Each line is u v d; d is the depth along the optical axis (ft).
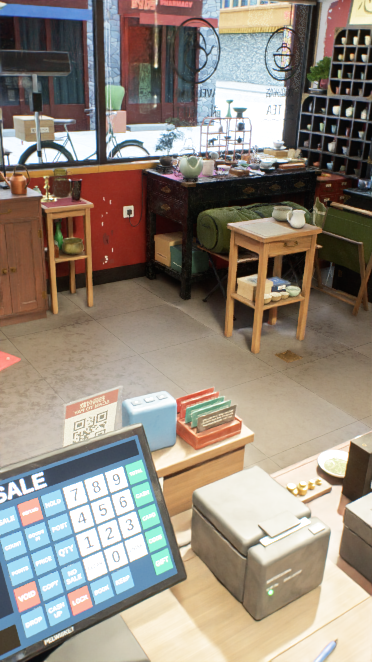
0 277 12.515
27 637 2.362
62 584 2.472
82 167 14.151
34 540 2.453
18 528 2.440
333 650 2.849
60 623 2.435
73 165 14.270
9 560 2.397
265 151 16.585
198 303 14.606
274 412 10.254
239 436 3.675
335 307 14.645
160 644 2.850
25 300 13.039
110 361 11.749
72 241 13.922
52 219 14.208
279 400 10.616
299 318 12.720
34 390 10.668
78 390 10.715
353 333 13.295
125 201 15.104
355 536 3.394
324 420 10.077
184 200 13.865
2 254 12.358
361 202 14.456
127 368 11.512
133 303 14.479
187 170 13.537
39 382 10.928
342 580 3.232
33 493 2.497
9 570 2.384
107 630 2.861
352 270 15.116
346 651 2.847
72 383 10.932
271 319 13.496
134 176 14.989
